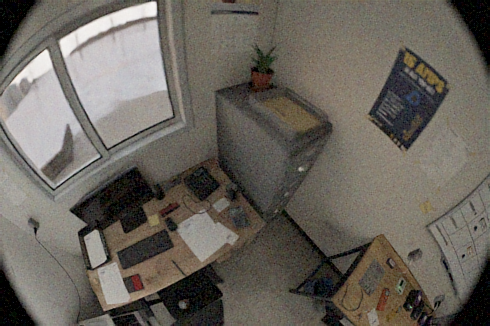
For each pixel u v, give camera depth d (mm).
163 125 939
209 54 740
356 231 997
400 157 564
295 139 701
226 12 591
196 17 541
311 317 1092
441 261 294
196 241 951
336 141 894
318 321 1048
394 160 601
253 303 1225
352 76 619
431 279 363
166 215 1036
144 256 819
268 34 830
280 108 841
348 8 407
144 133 881
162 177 1162
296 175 956
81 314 422
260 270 1453
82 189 699
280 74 1000
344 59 602
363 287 606
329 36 588
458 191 264
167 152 1039
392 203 674
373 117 624
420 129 419
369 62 504
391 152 604
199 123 1052
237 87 980
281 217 1836
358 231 979
